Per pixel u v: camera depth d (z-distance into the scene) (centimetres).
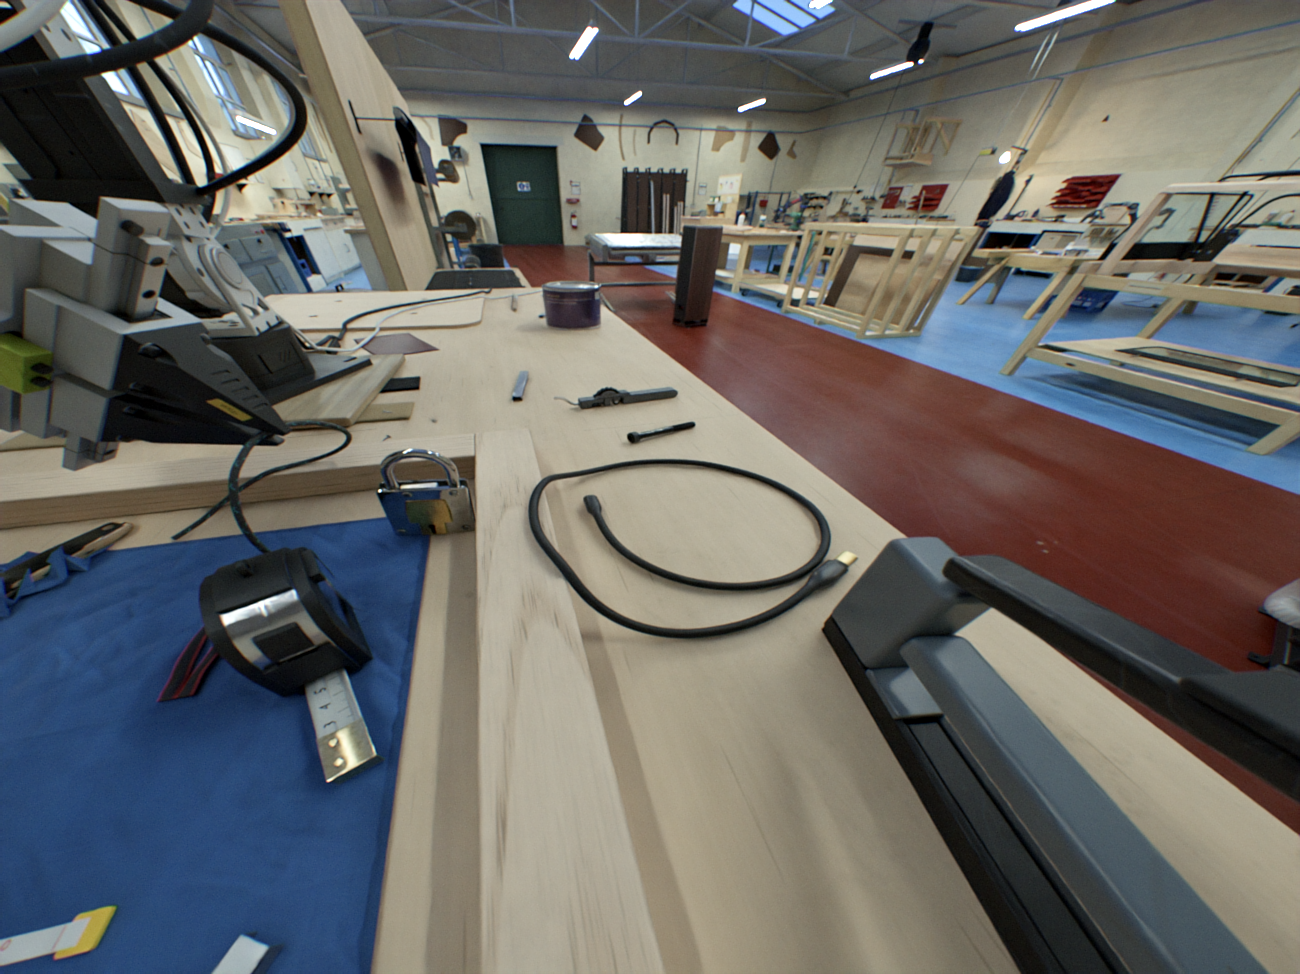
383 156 208.2
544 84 985.9
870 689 18.8
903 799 16.3
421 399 49.7
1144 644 10.1
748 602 24.4
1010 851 13.9
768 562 27.1
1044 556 134.9
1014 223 711.9
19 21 17.2
